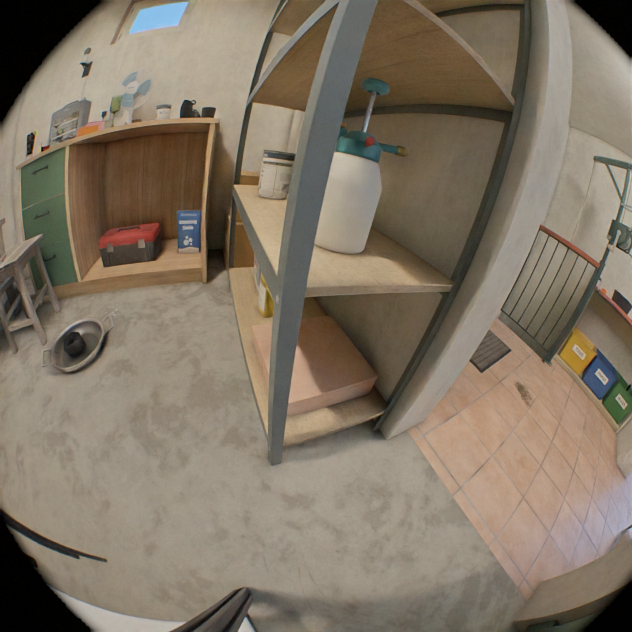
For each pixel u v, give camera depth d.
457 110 0.377
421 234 0.564
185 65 0.705
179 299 1.074
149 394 0.632
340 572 0.385
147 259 1.084
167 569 0.252
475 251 0.433
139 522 0.315
